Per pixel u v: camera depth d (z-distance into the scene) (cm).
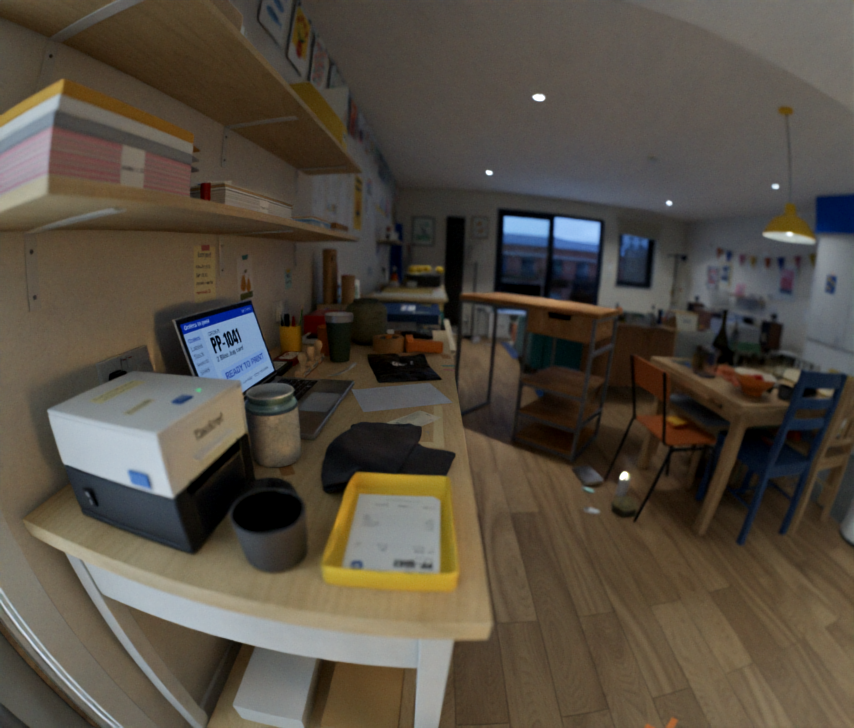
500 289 590.0
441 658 37.0
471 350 523.8
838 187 183.1
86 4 22.0
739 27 58.5
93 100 23.9
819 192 213.6
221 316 77.6
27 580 30.1
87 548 31.7
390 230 374.6
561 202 567.4
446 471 57.6
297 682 67.4
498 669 96.8
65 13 21.5
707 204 400.3
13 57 20.3
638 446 250.6
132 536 36.0
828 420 118.1
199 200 45.2
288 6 95.6
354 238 152.8
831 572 99.8
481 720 78.7
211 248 89.1
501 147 325.4
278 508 41.2
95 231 48.4
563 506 186.4
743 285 426.5
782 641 78.8
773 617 91.1
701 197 373.8
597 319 204.4
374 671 73.3
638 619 109.8
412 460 59.3
